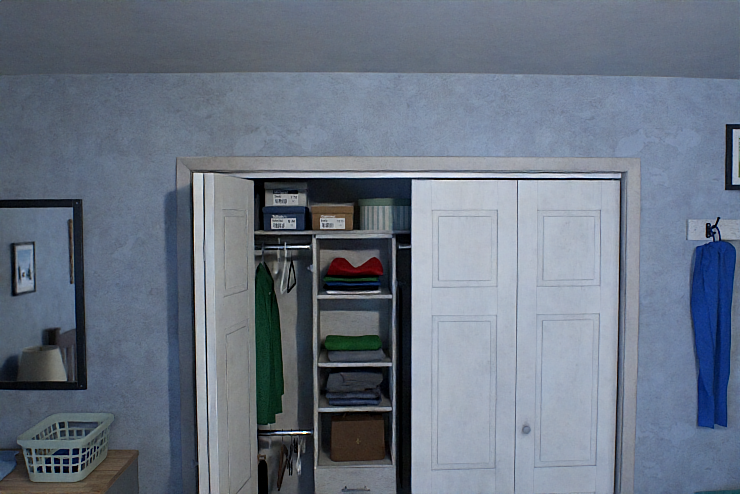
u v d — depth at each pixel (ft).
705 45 7.239
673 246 8.992
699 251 8.616
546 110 8.850
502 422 9.134
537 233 9.061
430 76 8.773
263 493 10.348
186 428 8.797
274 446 11.457
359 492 10.210
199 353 7.630
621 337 9.084
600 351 9.146
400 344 10.686
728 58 7.798
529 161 8.825
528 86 8.828
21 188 8.626
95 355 8.753
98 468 8.100
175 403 8.819
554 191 9.031
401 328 10.465
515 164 8.826
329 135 8.754
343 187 11.321
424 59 8.033
